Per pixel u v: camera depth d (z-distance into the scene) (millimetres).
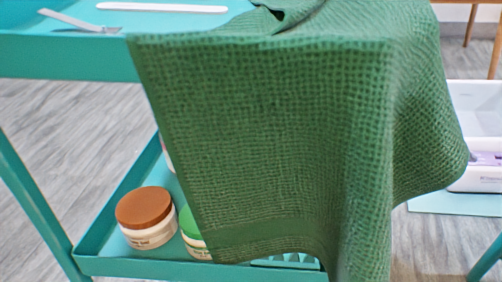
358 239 390
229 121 371
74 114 1608
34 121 1570
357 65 321
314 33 320
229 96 353
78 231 1115
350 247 401
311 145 388
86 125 1543
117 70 351
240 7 522
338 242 424
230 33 323
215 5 529
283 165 414
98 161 1363
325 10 475
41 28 466
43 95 1735
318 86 338
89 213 1169
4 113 1620
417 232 1095
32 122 1565
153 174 727
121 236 612
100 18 492
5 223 1149
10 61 356
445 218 1135
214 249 500
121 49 338
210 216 458
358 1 425
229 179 422
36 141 1462
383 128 342
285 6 450
